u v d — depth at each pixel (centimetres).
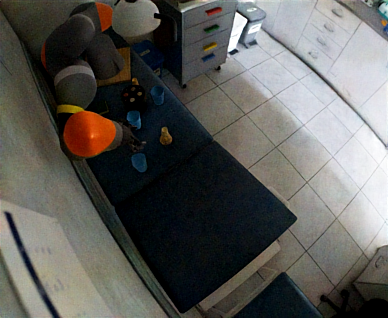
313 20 192.5
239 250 87.0
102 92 129.1
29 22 115.7
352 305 146.6
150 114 124.3
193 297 78.7
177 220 97.3
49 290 24.6
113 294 44.1
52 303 23.2
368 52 165.1
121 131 72.8
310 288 153.2
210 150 115.9
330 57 202.8
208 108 210.5
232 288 104.3
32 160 48.4
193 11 139.8
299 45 226.1
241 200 98.9
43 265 27.2
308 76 234.2
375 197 183.0
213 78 224.9
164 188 106.9
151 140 118.4
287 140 201.3
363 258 161.7
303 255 163.2
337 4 161.6
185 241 91.6
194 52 177.1
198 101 213.1
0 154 34.0
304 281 155.4
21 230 27.4
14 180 34.5
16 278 20.2
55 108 129.9
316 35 200.7
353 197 182.5
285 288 110.8
